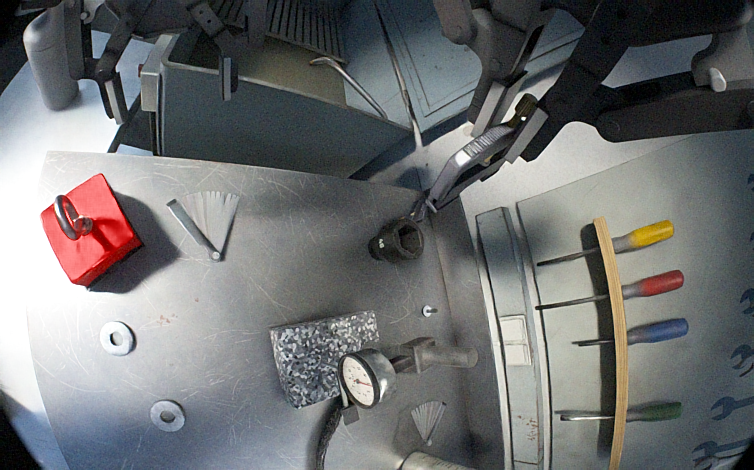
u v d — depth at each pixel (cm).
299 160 63.3
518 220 49.0
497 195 52.6
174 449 15.6
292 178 39.6
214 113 38.4
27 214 16.7
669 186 25.7
